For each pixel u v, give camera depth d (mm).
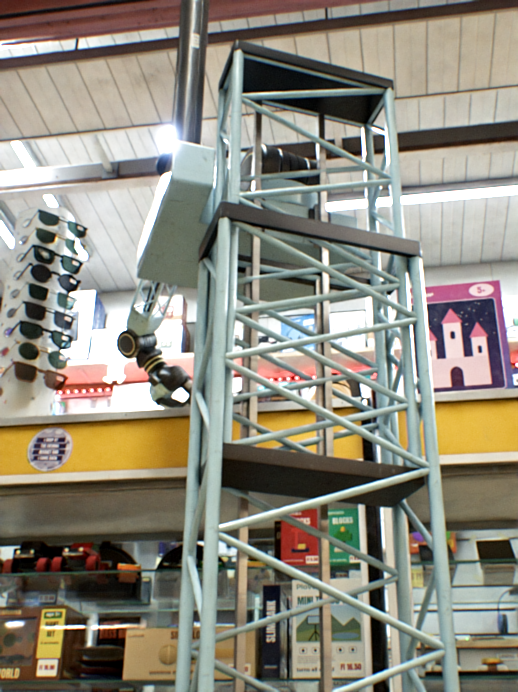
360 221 4175
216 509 1085
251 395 1304
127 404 4231
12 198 3419
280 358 4165
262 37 2695
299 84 1554
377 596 1684
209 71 2823
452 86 2867
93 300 4493
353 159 1460
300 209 1527
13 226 4246
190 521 1191
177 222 1447
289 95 1482
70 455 1944
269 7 2609
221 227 1287
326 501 1141
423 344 1301
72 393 4496
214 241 1348
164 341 4307
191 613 1137
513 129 3128
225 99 1554
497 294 2122
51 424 1991
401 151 3163
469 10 2607
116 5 2536
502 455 1779
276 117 1448
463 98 3462
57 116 3012
